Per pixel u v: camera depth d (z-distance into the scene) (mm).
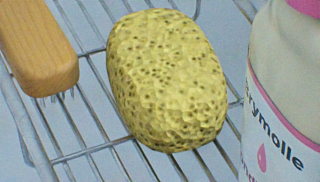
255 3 854
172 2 624
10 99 474
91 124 861
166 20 540
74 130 540
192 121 499
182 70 509
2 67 490
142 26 536
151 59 516
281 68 356
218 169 955
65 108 553
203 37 532
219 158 951
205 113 500
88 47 805
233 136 945
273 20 359
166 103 495
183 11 824
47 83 526
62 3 765
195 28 537
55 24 552
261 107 381
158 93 498
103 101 851
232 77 900
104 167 899
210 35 855
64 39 542
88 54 585
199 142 512
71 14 776
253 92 386
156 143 508
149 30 533
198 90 500
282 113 363
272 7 356
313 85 343
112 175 908
